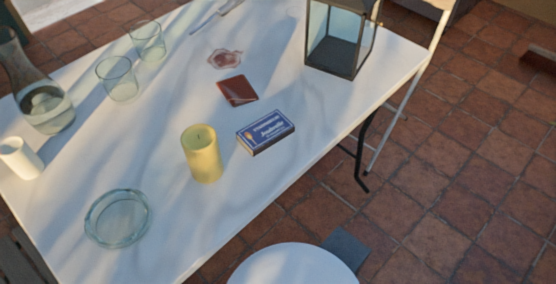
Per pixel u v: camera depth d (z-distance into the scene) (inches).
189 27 43.64
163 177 30.96
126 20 94.45
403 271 55.30
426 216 60.79
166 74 38.67
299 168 31.48
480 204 62.07
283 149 32.70
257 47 41.29
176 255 26.88
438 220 60.33
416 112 74.80
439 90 78.60
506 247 57.46
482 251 57.09
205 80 38.08
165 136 33.63
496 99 76.96
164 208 29.20
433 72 82.05
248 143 32.01
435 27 92.16
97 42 88.99
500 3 98.53
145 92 37.07
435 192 63.52
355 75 37.82
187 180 30.78
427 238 58.46
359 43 34.09
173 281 25.75
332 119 34.80
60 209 29.15
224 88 36.78
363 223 60.09
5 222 60.30
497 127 72.31
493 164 67.06
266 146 32.41
